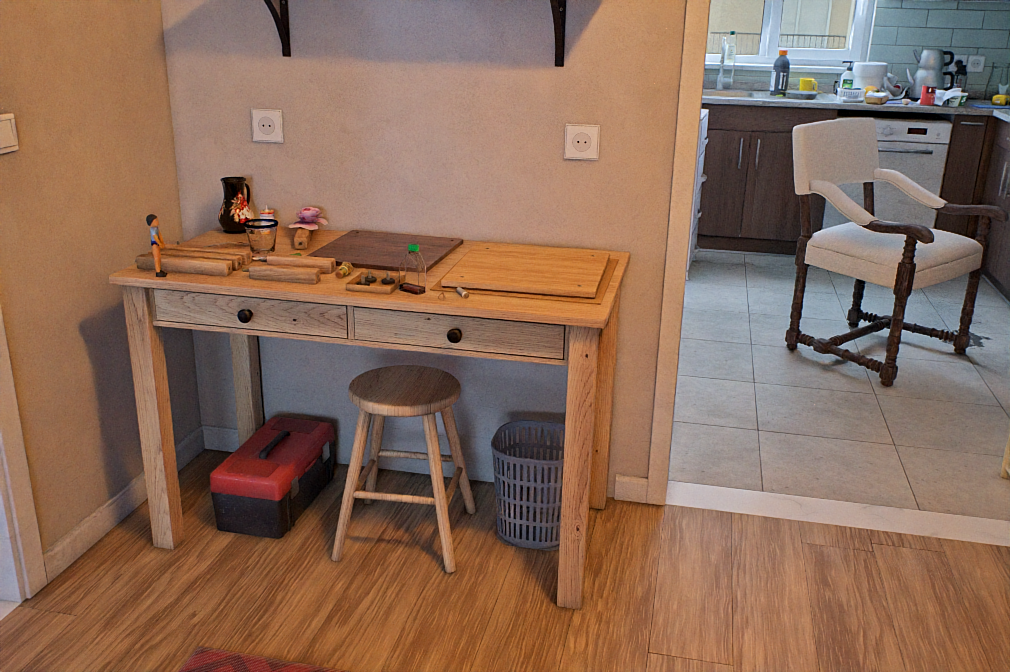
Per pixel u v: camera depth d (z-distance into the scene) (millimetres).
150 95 2639
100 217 2471
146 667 2096
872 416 3457
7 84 2103
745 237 5556
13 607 2288
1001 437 3312
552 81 2490
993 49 5478
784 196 5432
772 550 2598
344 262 2320
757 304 4707
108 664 2103
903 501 2870
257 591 2370
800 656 2179
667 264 2572
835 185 3982
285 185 2747
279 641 2189
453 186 2641
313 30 2580
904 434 3318
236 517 2598
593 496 2776
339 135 2663
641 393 2726
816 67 5682
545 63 2478
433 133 2604
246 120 2707
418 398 2402
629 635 2238
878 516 2782
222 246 2555
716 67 5801
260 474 2564
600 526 2697
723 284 5027
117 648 2154
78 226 2387
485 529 2668
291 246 2571
